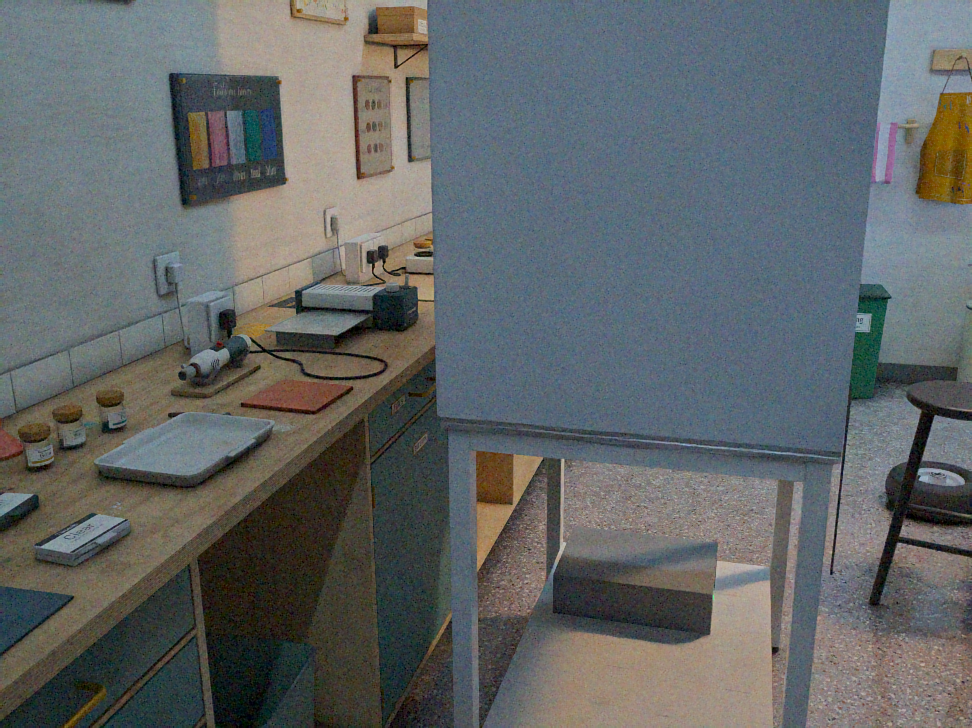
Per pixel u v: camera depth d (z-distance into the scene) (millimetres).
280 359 1969
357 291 2226
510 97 1423
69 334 1777
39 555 1124
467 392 1576
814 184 1338
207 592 2017
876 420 4211
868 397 4500
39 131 1667
